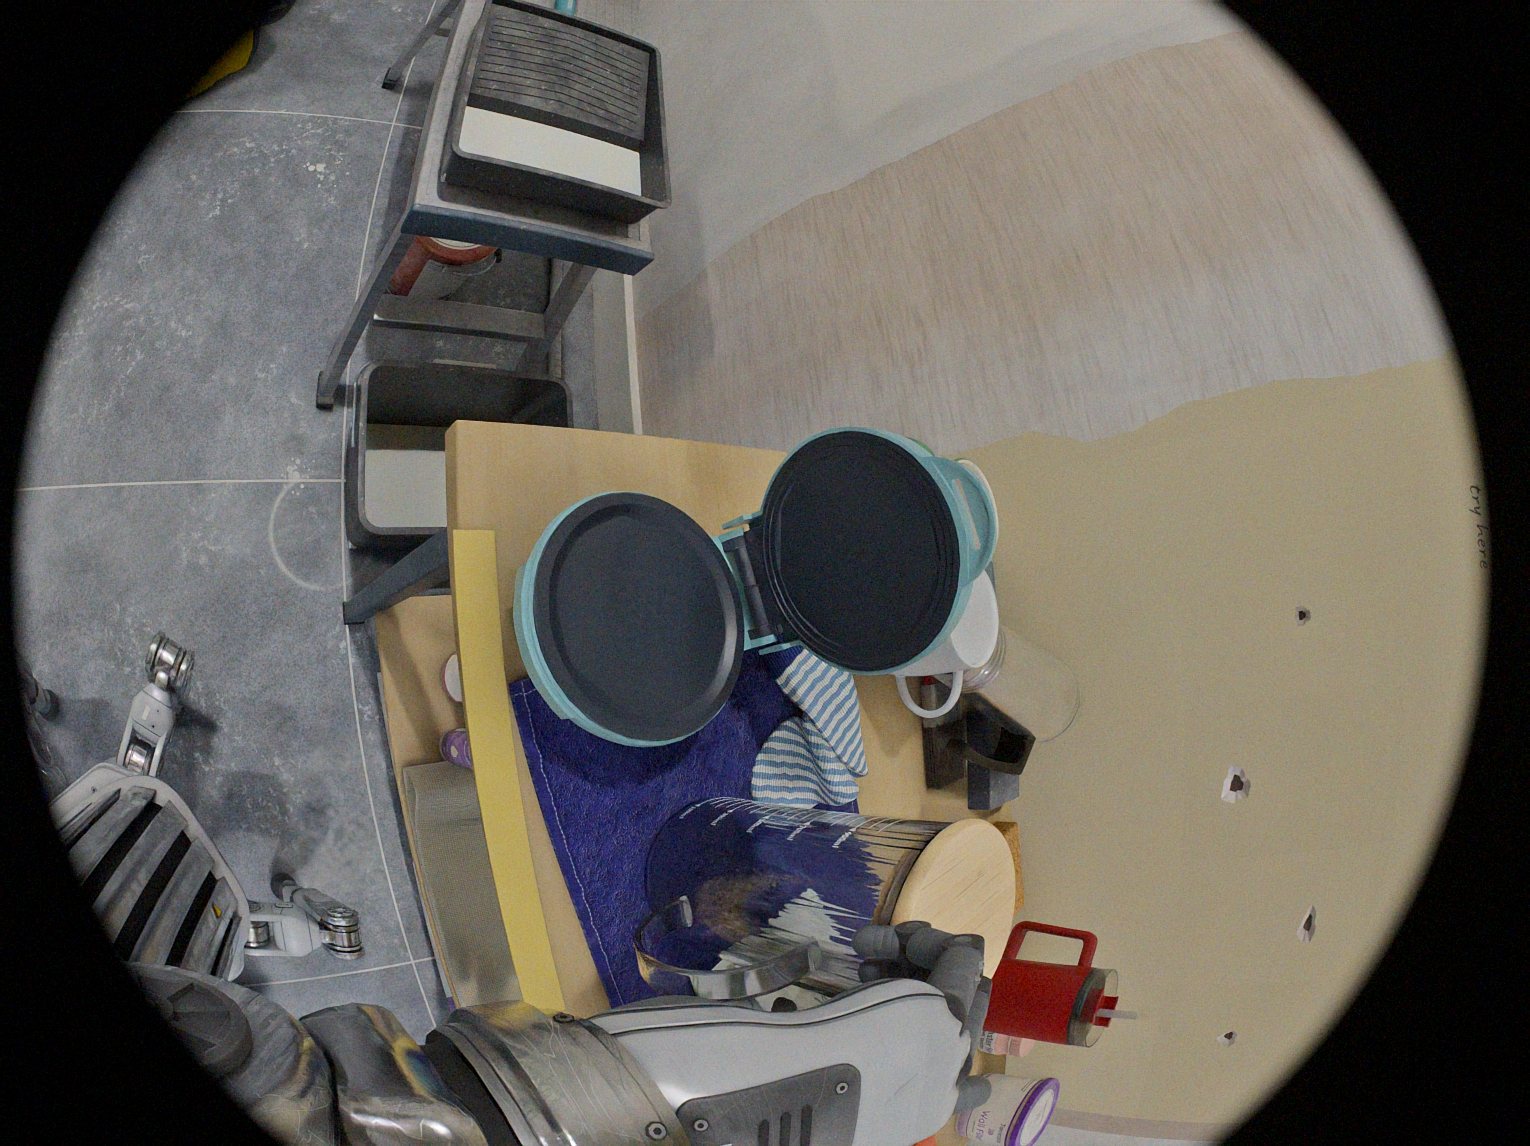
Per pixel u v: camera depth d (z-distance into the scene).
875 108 0.793
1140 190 0.544
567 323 1.272
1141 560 0.597
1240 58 0.394
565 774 0.349
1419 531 0.358
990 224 0.692
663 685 0.346
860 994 0.127
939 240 0.747
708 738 0.418
